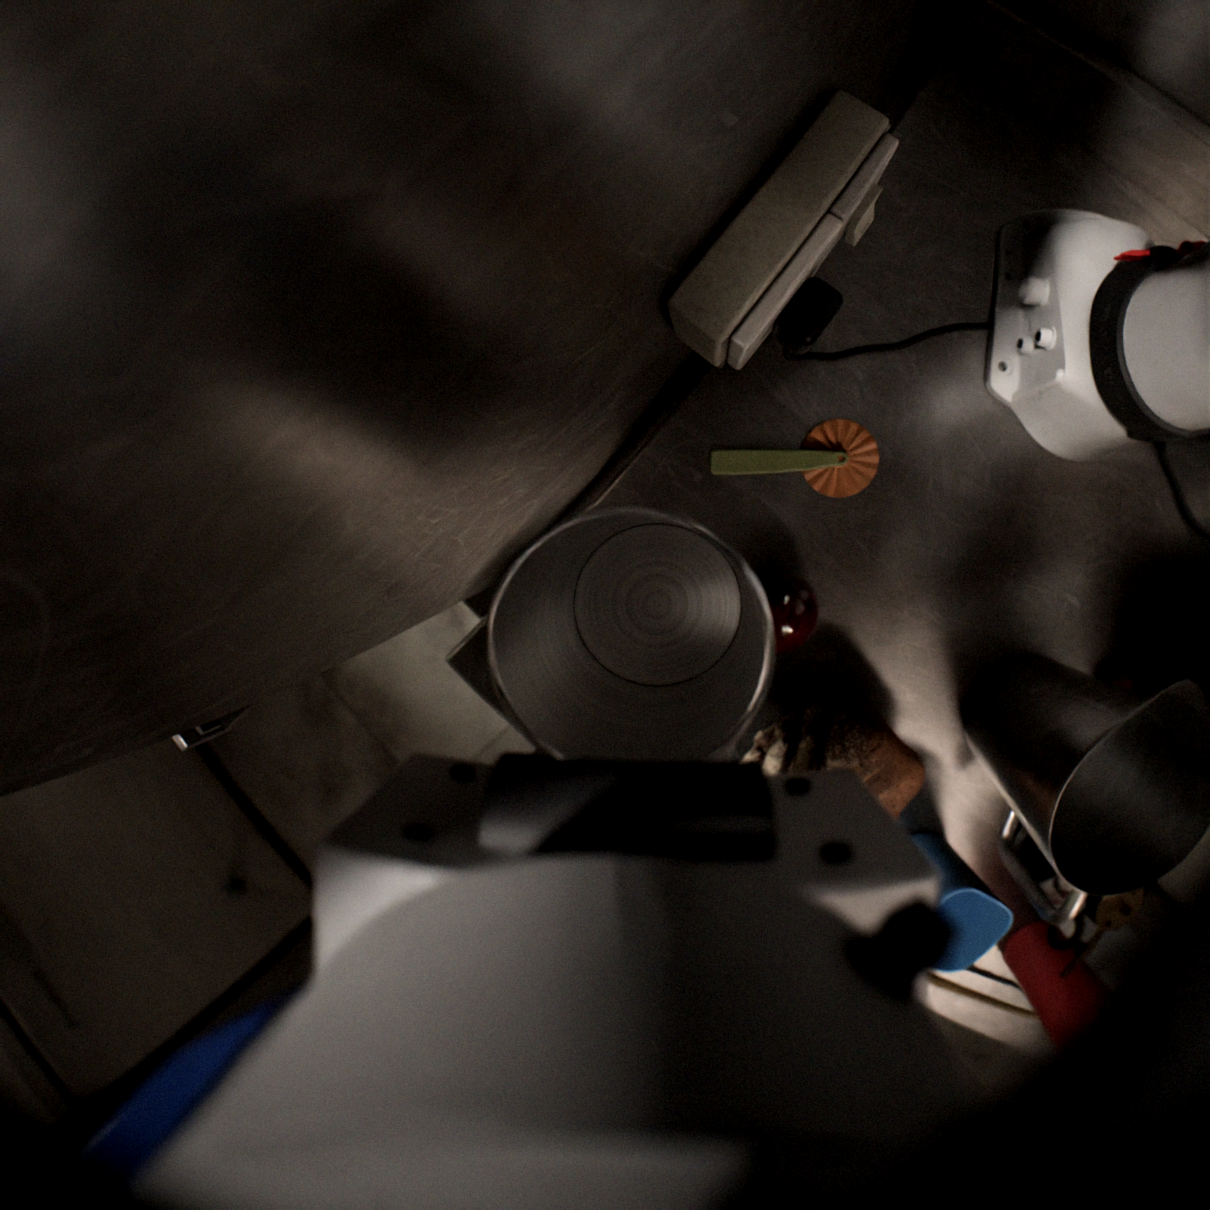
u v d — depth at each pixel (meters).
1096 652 0.329
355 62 0.079
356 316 0.112
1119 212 0.473
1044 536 0.379
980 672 0.345
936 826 0.295
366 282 0.109
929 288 0.478
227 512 0.111
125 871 0.568
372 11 0.076
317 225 0.091
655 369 0.421
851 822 0.084
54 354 0.062
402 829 0.079
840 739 0.292
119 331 0.069
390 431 0.152
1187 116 0.398
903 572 0.390
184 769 0.895
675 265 0.284
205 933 0.555
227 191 0.073
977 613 0.365
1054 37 0.447
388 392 0.139
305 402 0.114
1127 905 0.171
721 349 0.302
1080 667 0.327
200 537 0.107
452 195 0.115
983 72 0.538
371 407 0.137
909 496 0.414
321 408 0.120
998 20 0.478
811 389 0.461
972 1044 0.488
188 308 0.078
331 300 0.103
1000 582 0.372
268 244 0.084
